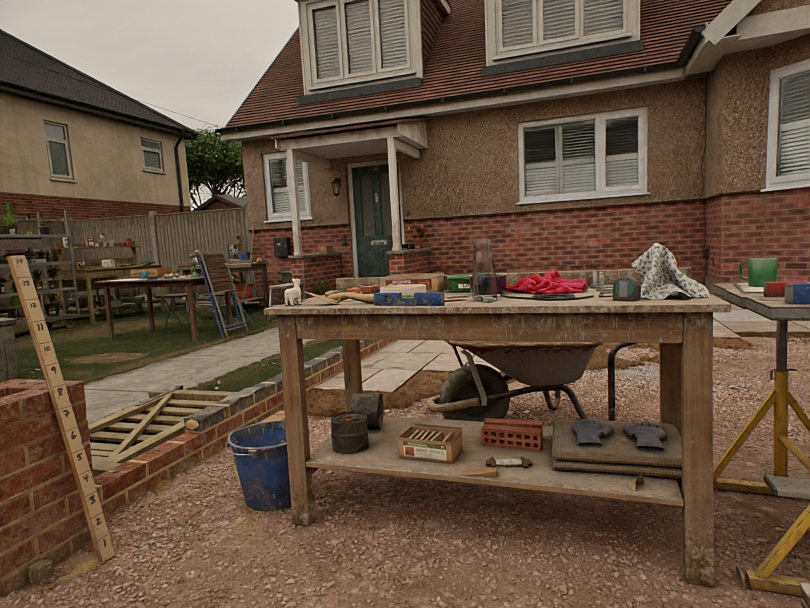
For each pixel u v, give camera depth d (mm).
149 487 2348
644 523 1882
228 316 6780
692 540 1543
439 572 1658
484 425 2031
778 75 6125
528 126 8070
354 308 1773
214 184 32553
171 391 3554
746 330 4930
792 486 1569
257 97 10019
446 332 1711
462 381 2705
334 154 8689
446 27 9875
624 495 1591
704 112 7273
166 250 10507
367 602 1539
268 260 9760
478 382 2636
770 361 4013
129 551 1884
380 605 1526
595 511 1969
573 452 1741
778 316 1422
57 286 7880
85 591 1677
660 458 1672
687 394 1502
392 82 8729
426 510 2039
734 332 4941
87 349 6029
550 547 1763
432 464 1859
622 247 7808
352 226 9229
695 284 1583
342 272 9304
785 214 6204
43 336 1816
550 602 1505
